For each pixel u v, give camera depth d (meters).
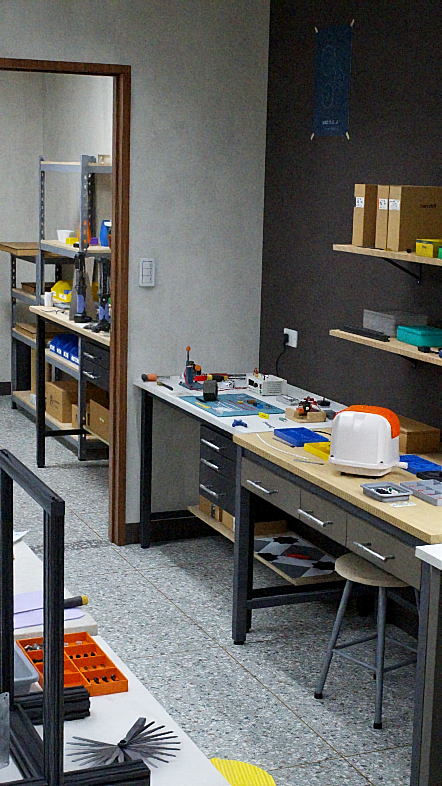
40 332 6.828
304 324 5.272
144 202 5.362
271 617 4.749
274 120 5.446
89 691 2.188
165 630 4.588
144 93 5.280
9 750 1.930
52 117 8.640
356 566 3.912
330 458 3.806
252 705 3.969
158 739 2.003
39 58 5.081
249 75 5.453
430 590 3.122
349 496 3.609
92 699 2.181
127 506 5.575
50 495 1.758
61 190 8.520
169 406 5.572
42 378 6.878
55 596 1.739
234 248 5.565
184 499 5.680
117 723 2.090
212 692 4.059
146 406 5.442
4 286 8.958
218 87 5.406
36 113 8.836
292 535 5.224
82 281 6.150
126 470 5.543
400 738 3.765
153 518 5.558
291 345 5.379
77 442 7.192
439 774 3.185
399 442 4.167
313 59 5.089
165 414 5.571
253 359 5.697
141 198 5.354
